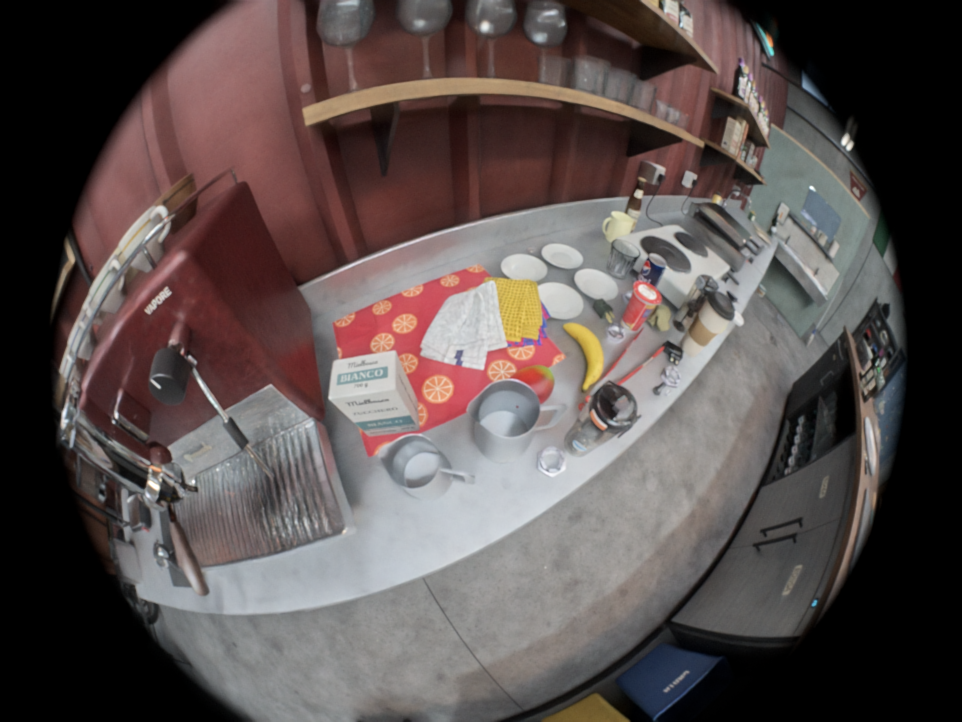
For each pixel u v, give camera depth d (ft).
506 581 3.001
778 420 3.922
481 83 0.738
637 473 3.849
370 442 1.391
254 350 0.737
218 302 0.545
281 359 0.926
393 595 2.813
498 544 3.356
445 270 2.260
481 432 1.164
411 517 1.164
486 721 1.227
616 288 2.063
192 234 0.416
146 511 0.656
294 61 0.555
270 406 0.926
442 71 1.127
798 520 1.110
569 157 2.047
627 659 1.733
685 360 1.680
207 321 0.533
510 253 2.406
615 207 2.794
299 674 1.353
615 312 1.960
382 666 1.946
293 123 0.951
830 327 5.017
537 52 1.149
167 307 0.395
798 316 5.494
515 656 2.184
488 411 1.447
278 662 1.376
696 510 3.252
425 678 1.880
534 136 1.857
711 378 4.863
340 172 1.382
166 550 0.517
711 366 5.061
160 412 0.525
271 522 0.809
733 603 1.176
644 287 1.612
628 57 1.226
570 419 1.464
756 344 5.468
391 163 1.565
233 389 0.754
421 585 2.950
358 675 1.723
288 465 1.009
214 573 0.704
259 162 1.003
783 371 4.804
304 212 1.479
